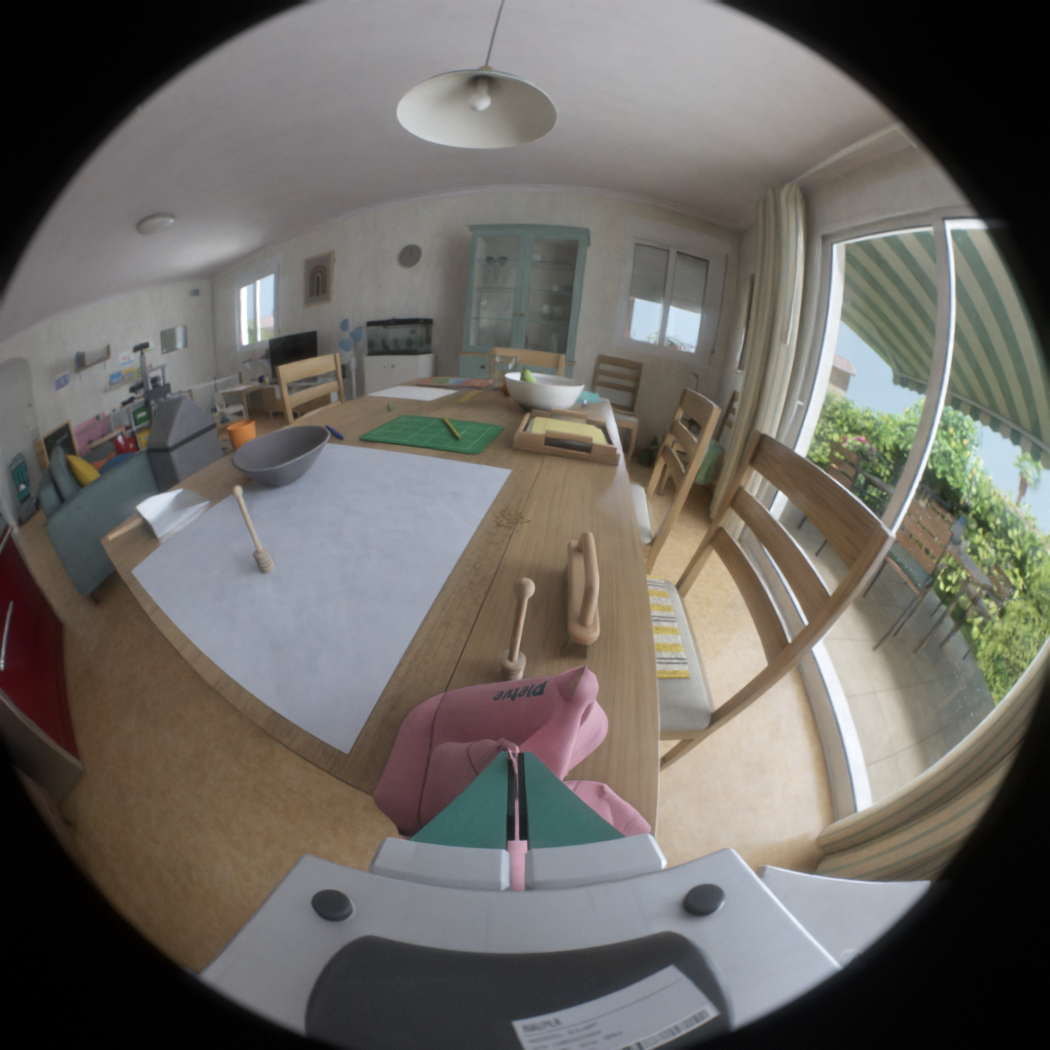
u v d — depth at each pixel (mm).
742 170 807
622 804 147
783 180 676
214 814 364
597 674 249
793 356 1168
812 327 1048
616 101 584
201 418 1160
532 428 723
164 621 204
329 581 308
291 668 214
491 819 53
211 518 369
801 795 503
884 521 655
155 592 228
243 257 2485
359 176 1443
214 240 1591
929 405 382
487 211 2096
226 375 3660
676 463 1023
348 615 275
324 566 325
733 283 1930
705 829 519
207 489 442
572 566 308
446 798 130
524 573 353
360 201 1957
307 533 371
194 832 273
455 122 425
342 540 368
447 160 1405
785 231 821
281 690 195
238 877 234
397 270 2553
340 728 183
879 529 228
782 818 461
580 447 688
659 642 610
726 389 2291
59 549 433
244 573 293
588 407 1136
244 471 374
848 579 271
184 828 261
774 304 1165
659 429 2868
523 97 322
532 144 1176
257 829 397
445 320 2778
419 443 659
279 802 498
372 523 405
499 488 516
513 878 86
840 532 314
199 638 206
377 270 2573
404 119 349
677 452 2634
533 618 299
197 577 268
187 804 335
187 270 1966
